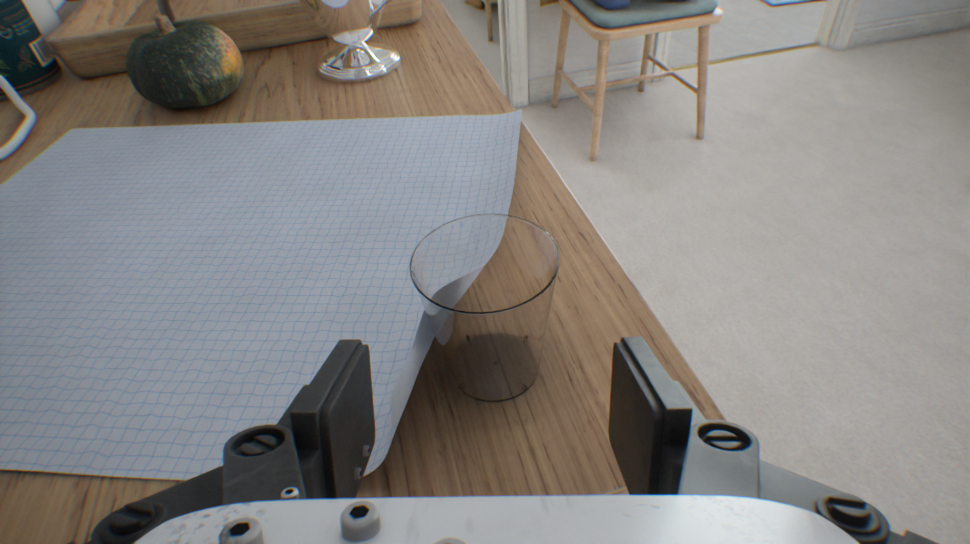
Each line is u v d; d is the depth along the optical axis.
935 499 0.937
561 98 2.187
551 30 2.013
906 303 1.276
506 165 0.289
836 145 1.808
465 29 2.873
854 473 0.983
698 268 1.411
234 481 0.089
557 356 0.199
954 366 1.137
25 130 0.364
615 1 1.572
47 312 0.232
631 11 1.580
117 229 0.275
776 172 1.712
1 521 0.164
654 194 1.665
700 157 1.803
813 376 1.144
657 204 1.626
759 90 2.141
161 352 0.212
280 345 0.211
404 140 0.325
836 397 1.103
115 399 0.196
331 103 0.372
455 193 0.280
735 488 0.087
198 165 0.320
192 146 0.338
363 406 0.137
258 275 0.242
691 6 1.587
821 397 1.105
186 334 0.218
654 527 0.068
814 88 2.127
